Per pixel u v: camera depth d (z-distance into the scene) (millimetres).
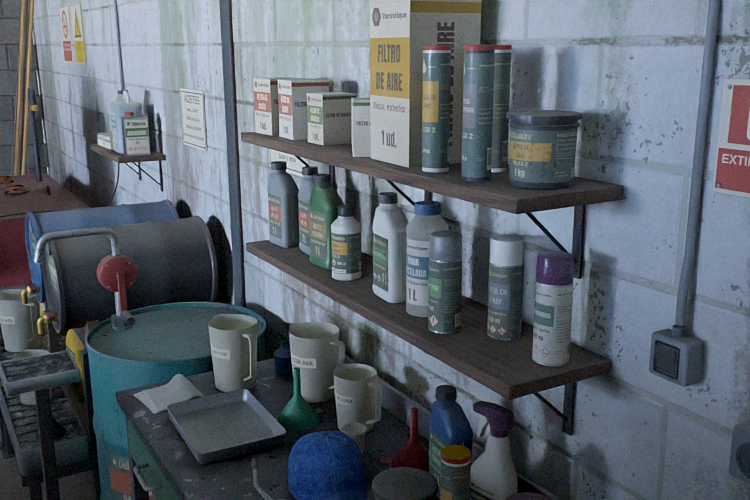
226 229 3221
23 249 4449
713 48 1206
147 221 3198
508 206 1302
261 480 1802
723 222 1241
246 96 2858
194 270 3116
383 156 1698
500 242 1528
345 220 1949
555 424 1640
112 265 2676
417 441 1833
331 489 1671
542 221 1595
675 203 1315
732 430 1281
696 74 1250
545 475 1688
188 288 3125
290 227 2282
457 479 1421
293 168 2575
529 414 1708
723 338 1270
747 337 1233
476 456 1806
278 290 2830
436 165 1546
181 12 3352
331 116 1965
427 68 1510
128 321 2628
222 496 1740
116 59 4408
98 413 2592
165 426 2060
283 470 1843
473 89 1404
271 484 1785
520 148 1357
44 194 5105
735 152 1203
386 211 1782
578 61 1460
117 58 4386
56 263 2880
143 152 3785
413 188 1993
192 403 2132
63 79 5824
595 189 1366
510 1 1596
